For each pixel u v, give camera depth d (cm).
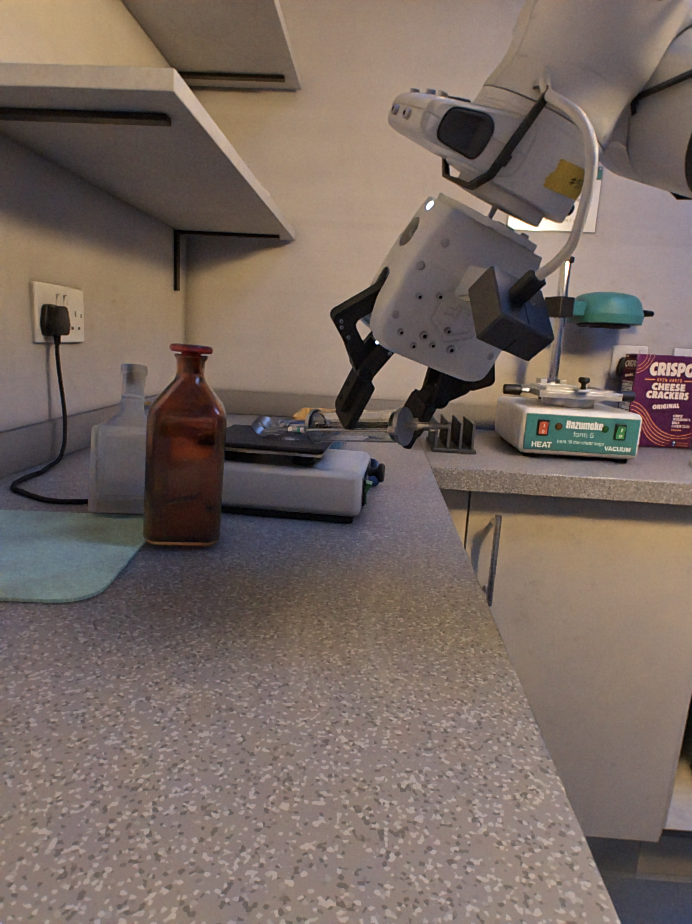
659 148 37.1
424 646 42.0
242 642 41.1
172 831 25.2
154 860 23.7
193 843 24.6
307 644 41.3
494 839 25.7
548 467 109.7
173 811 26.2
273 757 30.0
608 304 132.8
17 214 81.6
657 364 136.9
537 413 116.4
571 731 117.4
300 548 60.1
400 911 22.2
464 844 25.4
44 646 39.1
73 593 46.3
